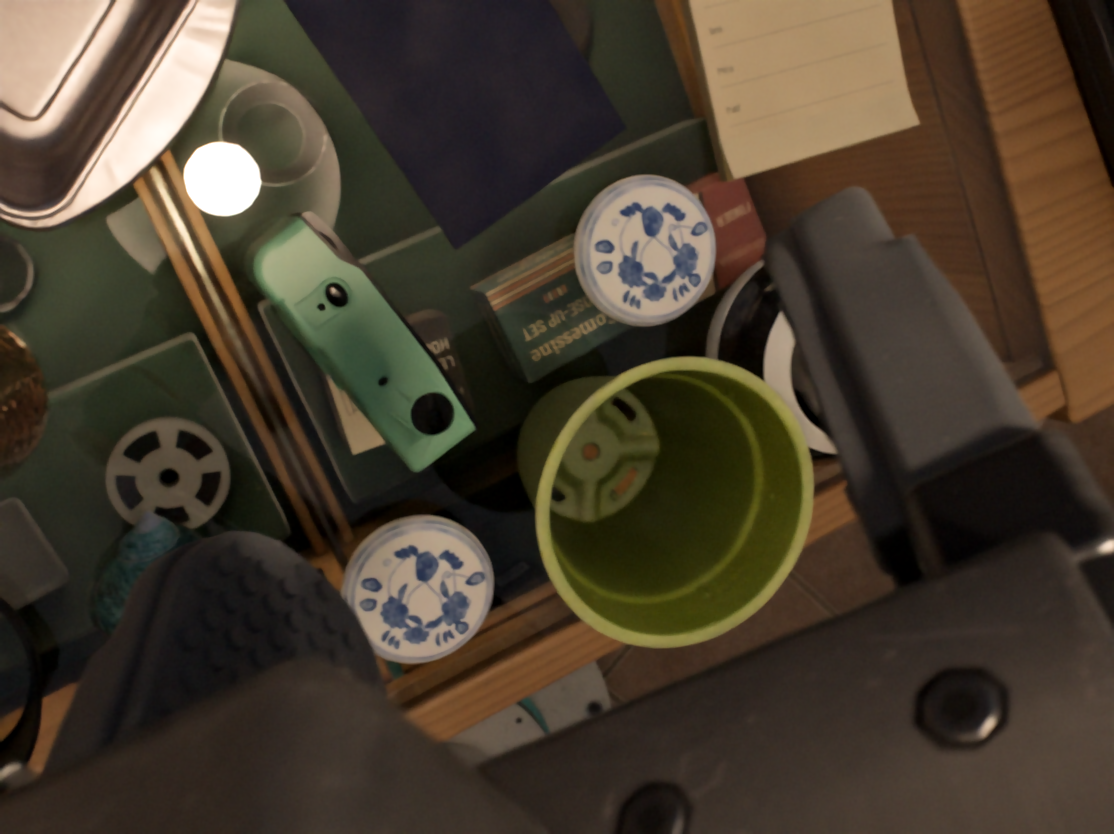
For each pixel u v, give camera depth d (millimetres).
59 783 57
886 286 92
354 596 499
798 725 61
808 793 58
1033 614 58
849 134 549
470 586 513
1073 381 632
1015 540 62
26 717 477
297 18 474
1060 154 606
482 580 516
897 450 79
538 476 464
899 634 62
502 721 1412
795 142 543
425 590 505
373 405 449
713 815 60
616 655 1607
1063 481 69
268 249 427
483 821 58
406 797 53
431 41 493
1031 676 56
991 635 58
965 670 58
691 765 63
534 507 497
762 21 530
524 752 71
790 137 542
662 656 1631
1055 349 626
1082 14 570
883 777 56
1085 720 53
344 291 438
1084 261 622
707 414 497
